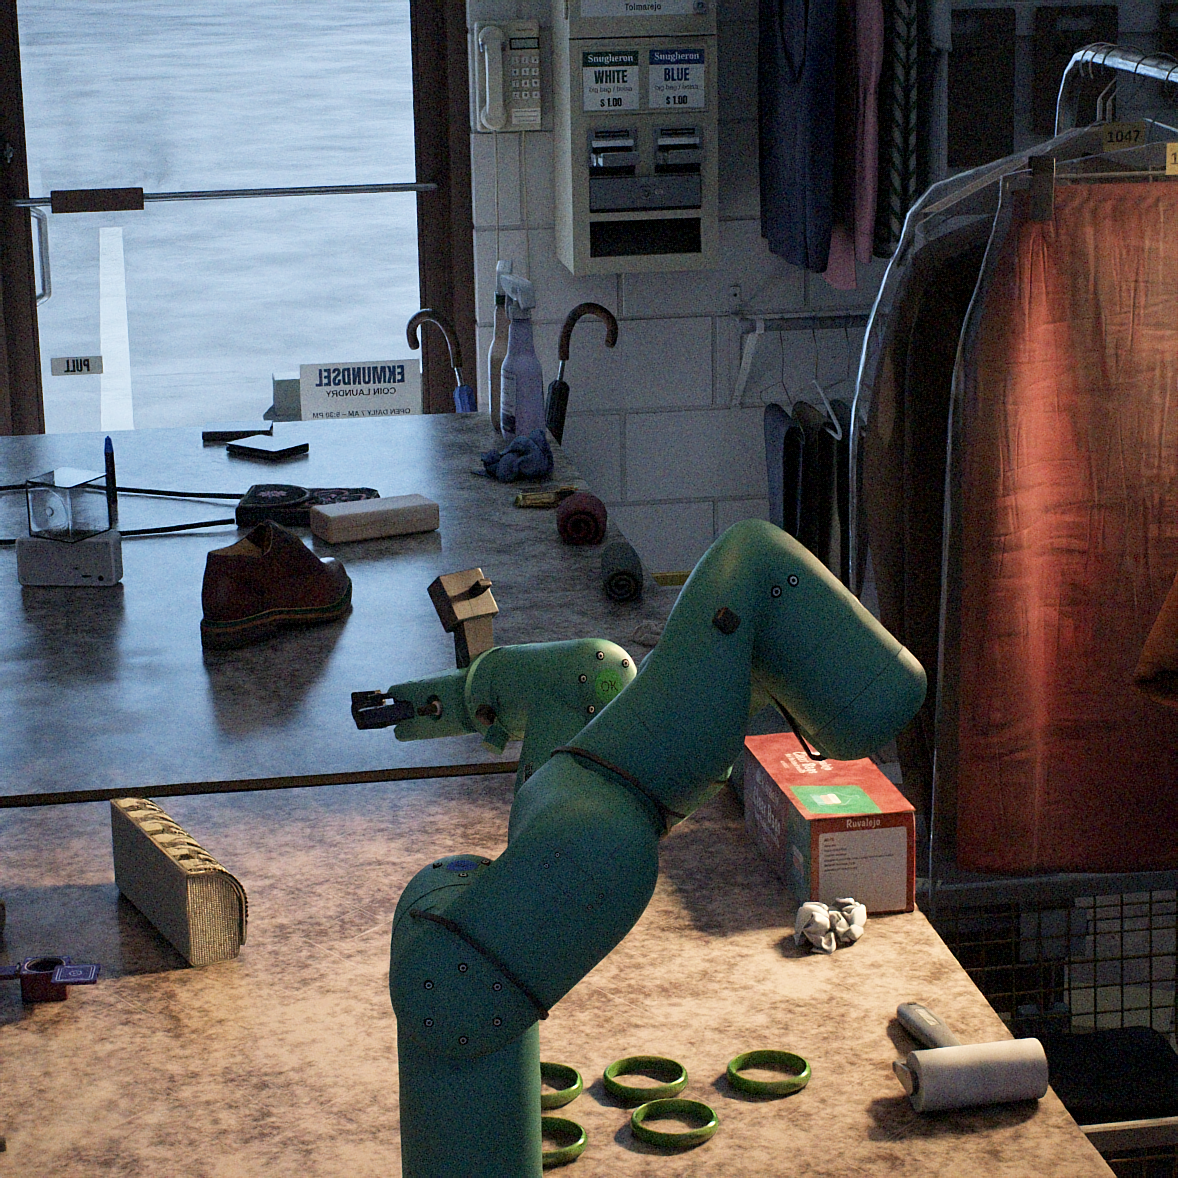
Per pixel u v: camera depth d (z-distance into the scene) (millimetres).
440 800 3060
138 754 3210
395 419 4884
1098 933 3451
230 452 4663
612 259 5999
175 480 4481
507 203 6188
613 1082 2361
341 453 4642
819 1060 2423
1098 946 5000
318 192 6173
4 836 2976
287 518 4187
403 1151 1978
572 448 6348
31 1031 2505
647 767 1884
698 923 2718
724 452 6406
